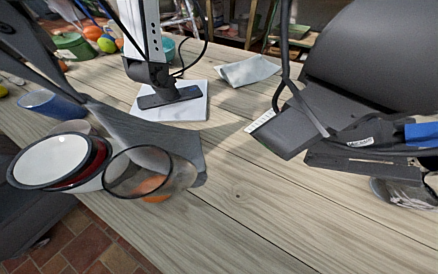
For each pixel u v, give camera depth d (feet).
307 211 0.830
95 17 9.623
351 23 0.198
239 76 1.441
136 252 2.506
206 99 1.338
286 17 0.362
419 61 0.174
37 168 0.647
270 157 1.030
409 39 0.172
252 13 4.759
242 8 6.208
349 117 0.314
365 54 0.204
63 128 1.079
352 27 0.199
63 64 1.672
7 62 0.278
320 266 0.695
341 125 0.315
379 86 0.220
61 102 1.091
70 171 0.604
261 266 0.699
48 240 2.577
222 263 0.708
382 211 0.822
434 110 0.225
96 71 1.722
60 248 2.560
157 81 0.962
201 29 6.591
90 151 0.657
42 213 2.185
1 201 2.026
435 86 0.177
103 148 0.746
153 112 1.251
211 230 0.787
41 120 1.282
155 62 0.858
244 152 1.057
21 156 0.656
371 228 0.777
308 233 0.770
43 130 1.216
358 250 0.726
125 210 0.852
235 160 1.022
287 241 0.752
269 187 0.911
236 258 0.718
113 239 2.622
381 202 0.849
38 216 2.157
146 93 1.401
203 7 6.972
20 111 1.354
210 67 1.720
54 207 2.302
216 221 0.811
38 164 0.660
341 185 0.909
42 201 2.083
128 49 0.831
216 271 0.692
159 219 0.822
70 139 0.723
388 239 0.749
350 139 0.473
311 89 0.356
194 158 1.012
